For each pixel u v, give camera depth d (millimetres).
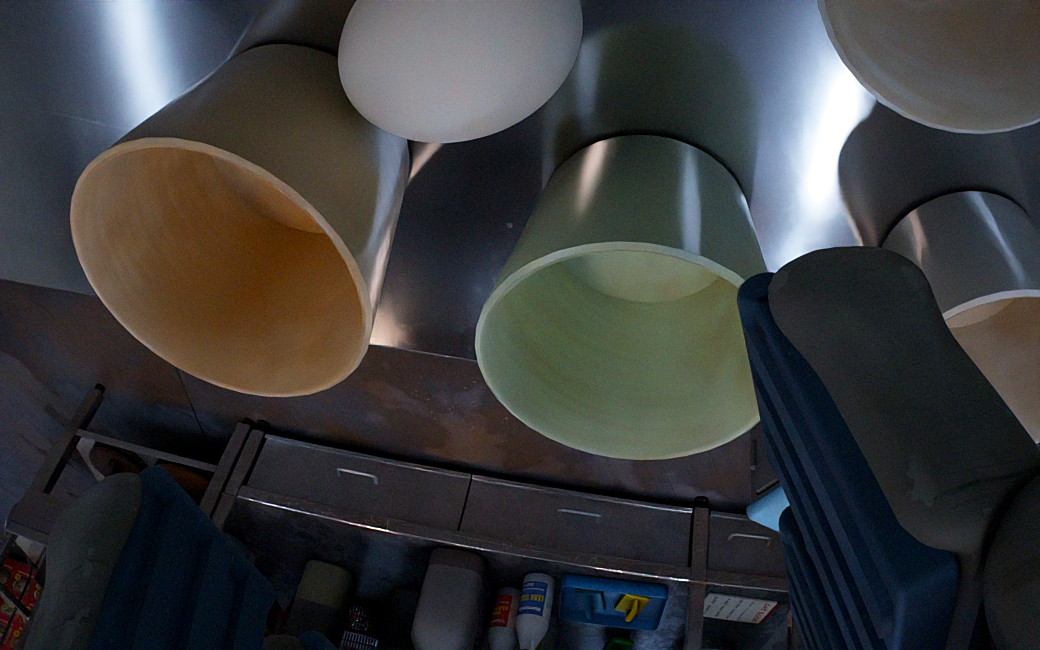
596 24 173
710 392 196
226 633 63
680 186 169
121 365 1842
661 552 1683
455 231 224
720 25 167
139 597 54
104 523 57
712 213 165
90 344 1808
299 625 1726
